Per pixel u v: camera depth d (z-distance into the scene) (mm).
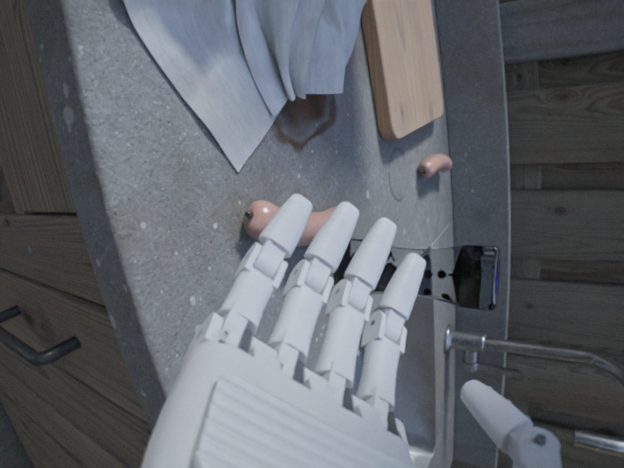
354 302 159
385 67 386
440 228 631
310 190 312
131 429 323
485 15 565
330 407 109
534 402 790
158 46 188
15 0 215
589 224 637
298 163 297
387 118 403
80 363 340
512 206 705
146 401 221
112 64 170
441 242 639
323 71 292
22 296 386
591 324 681
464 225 692
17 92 249
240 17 221
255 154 257
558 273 720
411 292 169
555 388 755
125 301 192
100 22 163
